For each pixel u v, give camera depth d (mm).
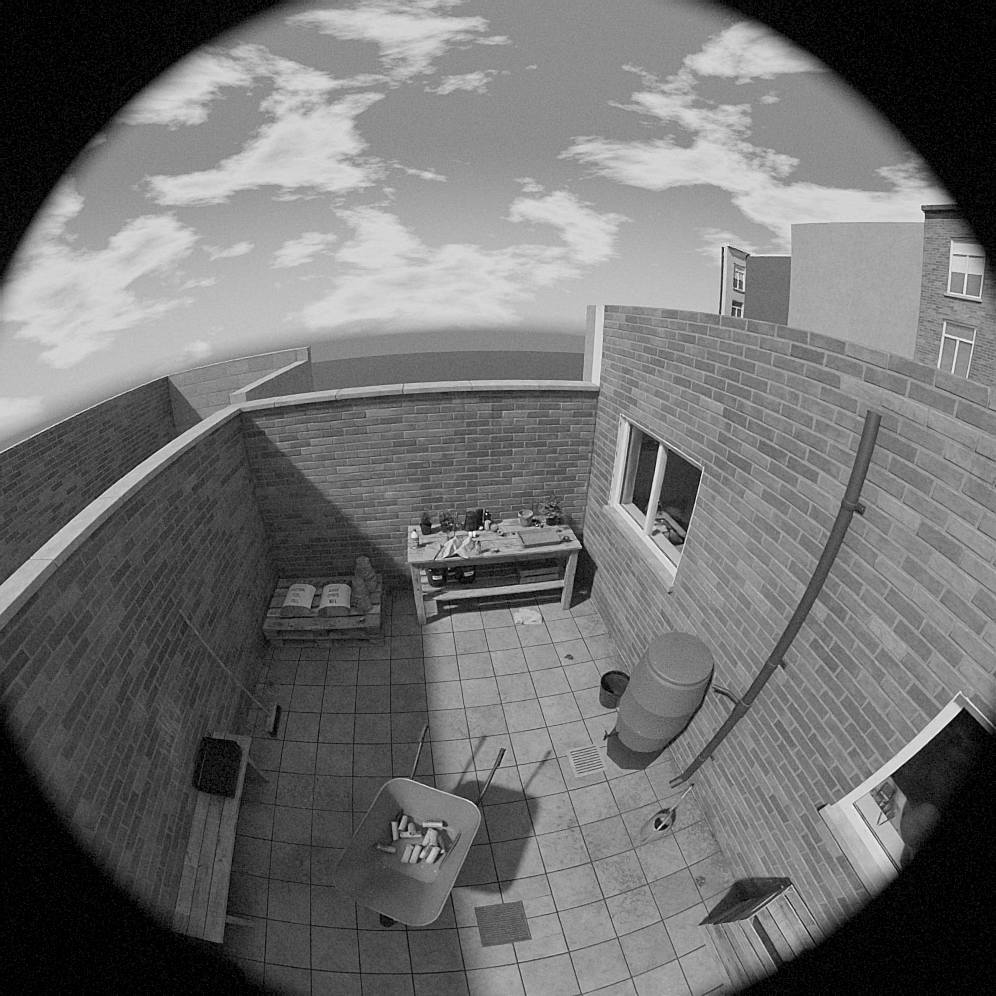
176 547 2012
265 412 3166
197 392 5028
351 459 3548
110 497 1408
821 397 1271
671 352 2418
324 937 1090
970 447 582
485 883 1611
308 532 3792
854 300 7266
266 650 3280
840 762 1000
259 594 3351
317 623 3347
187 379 4878
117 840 697
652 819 1842
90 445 2976
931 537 761
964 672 543
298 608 3423
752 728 1668
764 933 794
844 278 7352
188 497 2217
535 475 3979
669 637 2183
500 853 1820
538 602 4202
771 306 16589
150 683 1442
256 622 3174
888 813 889
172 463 2007
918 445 805
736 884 1332
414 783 1838
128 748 1064
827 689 1203
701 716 2180
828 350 1175
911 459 843
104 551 1268
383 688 3087
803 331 1292
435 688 3136
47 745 586
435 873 1462
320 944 1039
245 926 989
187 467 2213
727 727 1776
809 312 9279
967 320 3768
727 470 2015
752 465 1802
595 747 2596
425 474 3759
